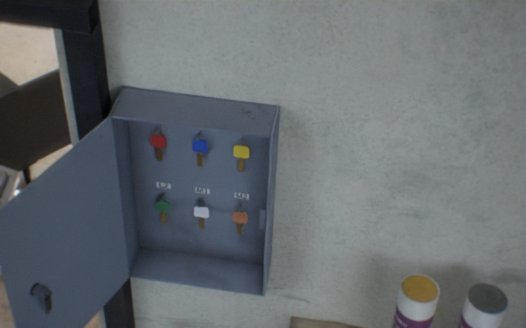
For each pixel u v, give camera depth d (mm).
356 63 1033
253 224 1245
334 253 1267
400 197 1169
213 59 1065
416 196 1163
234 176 1187
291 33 1020
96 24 1042
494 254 1212
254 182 1188
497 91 1028
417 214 1185
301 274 1311
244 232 1260
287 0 991
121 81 1114
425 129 1083
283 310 1377
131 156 1194
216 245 1290
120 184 1153
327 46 1024
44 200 998
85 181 1064
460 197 1150
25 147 3231
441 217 1181
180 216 1260
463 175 1124
